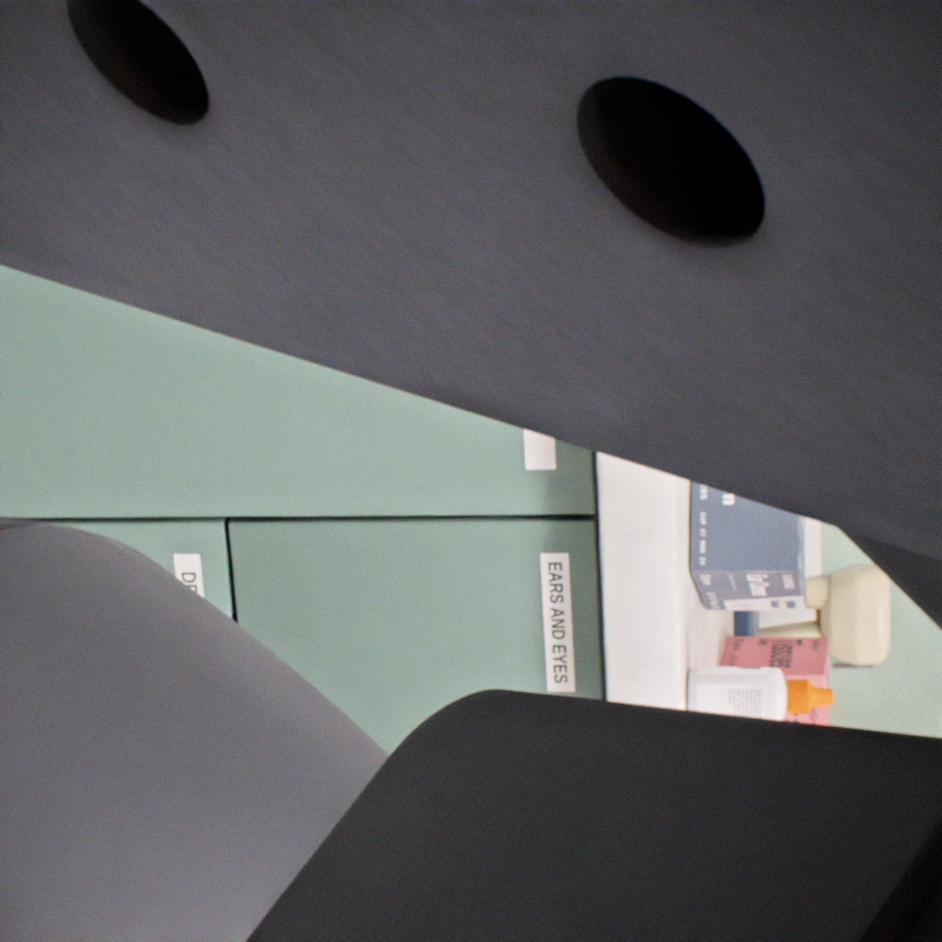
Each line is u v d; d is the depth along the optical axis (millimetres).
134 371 1270
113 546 171
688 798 101
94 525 1305
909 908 89
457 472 1248
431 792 116
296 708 167
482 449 1240
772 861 94
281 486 1272
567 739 111
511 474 1241
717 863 97
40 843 144
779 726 101
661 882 98
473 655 1280
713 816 99
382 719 1305
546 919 101
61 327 1271
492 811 111
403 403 1242
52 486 1303
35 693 151
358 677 1300
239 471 1275
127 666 157
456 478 1249
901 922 89
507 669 1278
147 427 1279
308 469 1266
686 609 1279
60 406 1286
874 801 93
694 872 97
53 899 143
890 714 1860
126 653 158
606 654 1243
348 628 1291
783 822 96
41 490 1305
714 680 1266
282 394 1255
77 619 158
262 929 116
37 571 160
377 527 1268
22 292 1269
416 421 1243
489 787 112
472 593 1268
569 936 99
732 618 1692
